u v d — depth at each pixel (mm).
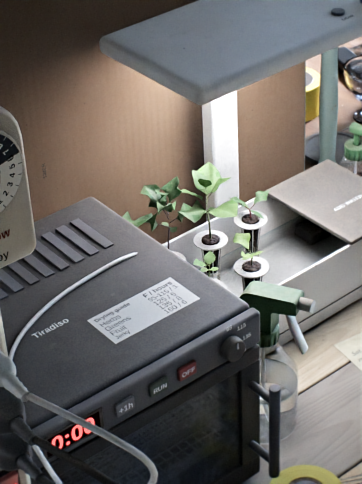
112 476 1211
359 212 1580
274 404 1227
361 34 1375
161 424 1345
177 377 1174
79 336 1197
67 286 1269
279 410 1235
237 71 1278
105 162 1513
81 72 1427
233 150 1571
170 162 1587
